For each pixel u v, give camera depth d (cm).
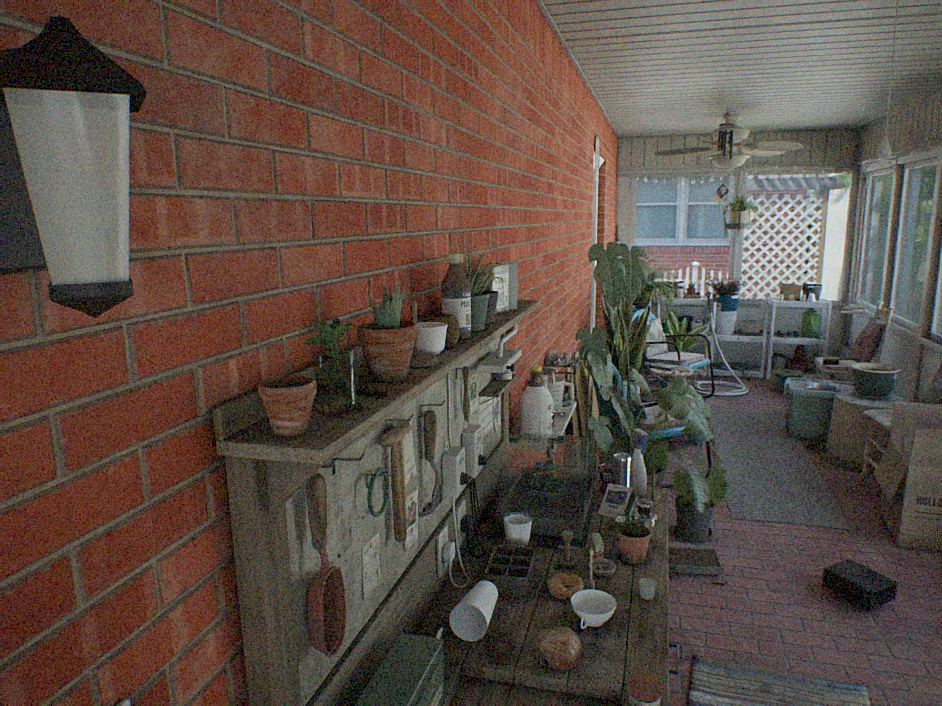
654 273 729.8
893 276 613.9
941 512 355.0
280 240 100.6
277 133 98.4
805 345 766.1
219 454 86.9
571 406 298.5
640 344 531.0
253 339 95.0
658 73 427.2
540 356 328.0
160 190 76.5
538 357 323.2
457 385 179.5
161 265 76.7
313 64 108.1
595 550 181.8
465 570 178.1
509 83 239.6
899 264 610.7
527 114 272.6
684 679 264.1
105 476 70.0
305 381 91.2
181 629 82.4
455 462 167.9
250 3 90.6
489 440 216.9
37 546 62.4
